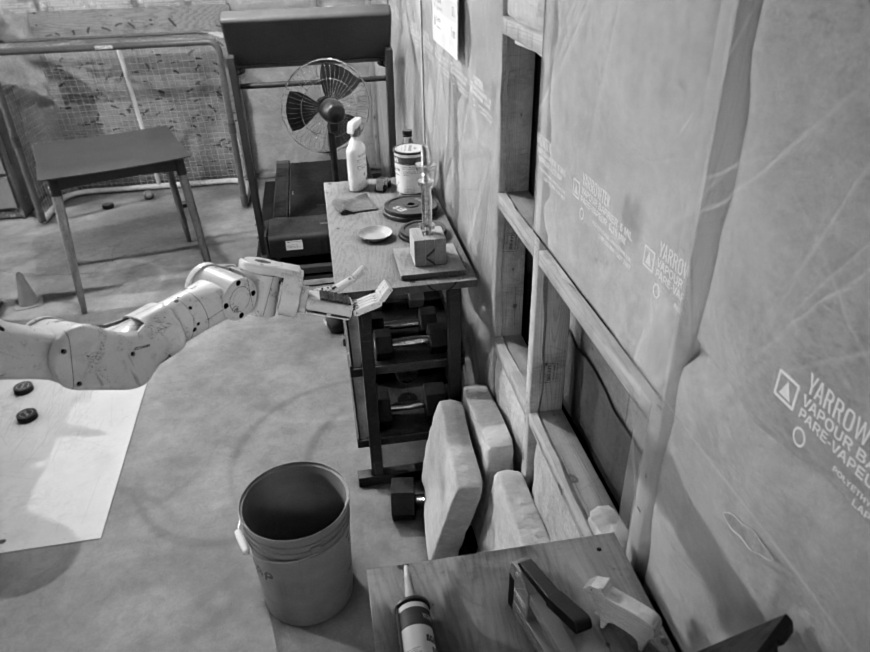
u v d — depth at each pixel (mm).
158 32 4391
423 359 2274
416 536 2236
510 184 1866
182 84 4909
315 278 3843
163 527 2296
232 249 4215
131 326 1040
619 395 1486
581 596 1090
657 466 1079
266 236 3775
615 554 1160
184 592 2071
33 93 4797
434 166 2009
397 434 2412
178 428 2741
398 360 2272
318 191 4574
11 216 4723
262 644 1917
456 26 2040
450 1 2088
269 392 2935
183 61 4836
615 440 1520
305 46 3378
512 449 1963
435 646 988
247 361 3145
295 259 4061
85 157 3499
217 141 5146
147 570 2145
